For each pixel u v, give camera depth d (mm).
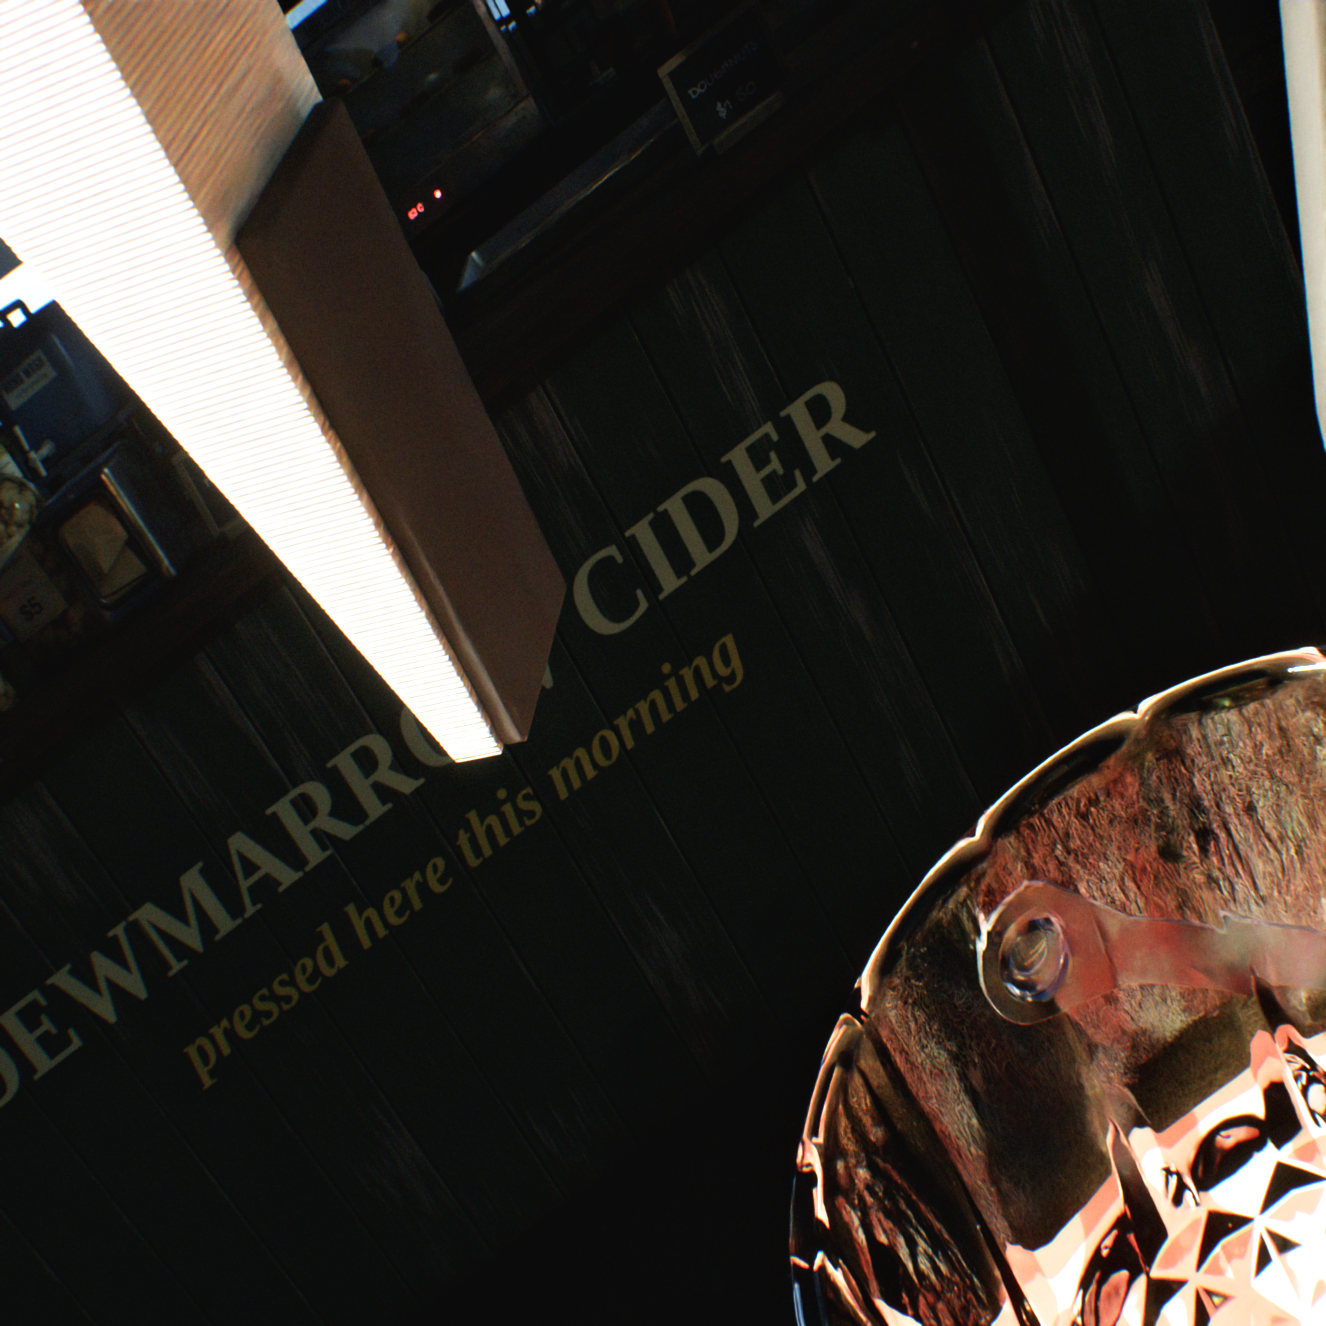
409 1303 2003
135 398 3976
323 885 1812
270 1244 1948
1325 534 1854
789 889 1898
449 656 86
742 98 1673
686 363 1687
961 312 1712
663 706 1803
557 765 1808
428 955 1858
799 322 1691
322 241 76
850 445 1741
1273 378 1786
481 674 87
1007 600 1823
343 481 79
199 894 1794
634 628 1770
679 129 1896
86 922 1786
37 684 1826
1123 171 1690
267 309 74
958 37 1624
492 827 1820
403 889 1828
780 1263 1722
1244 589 1861
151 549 1713
